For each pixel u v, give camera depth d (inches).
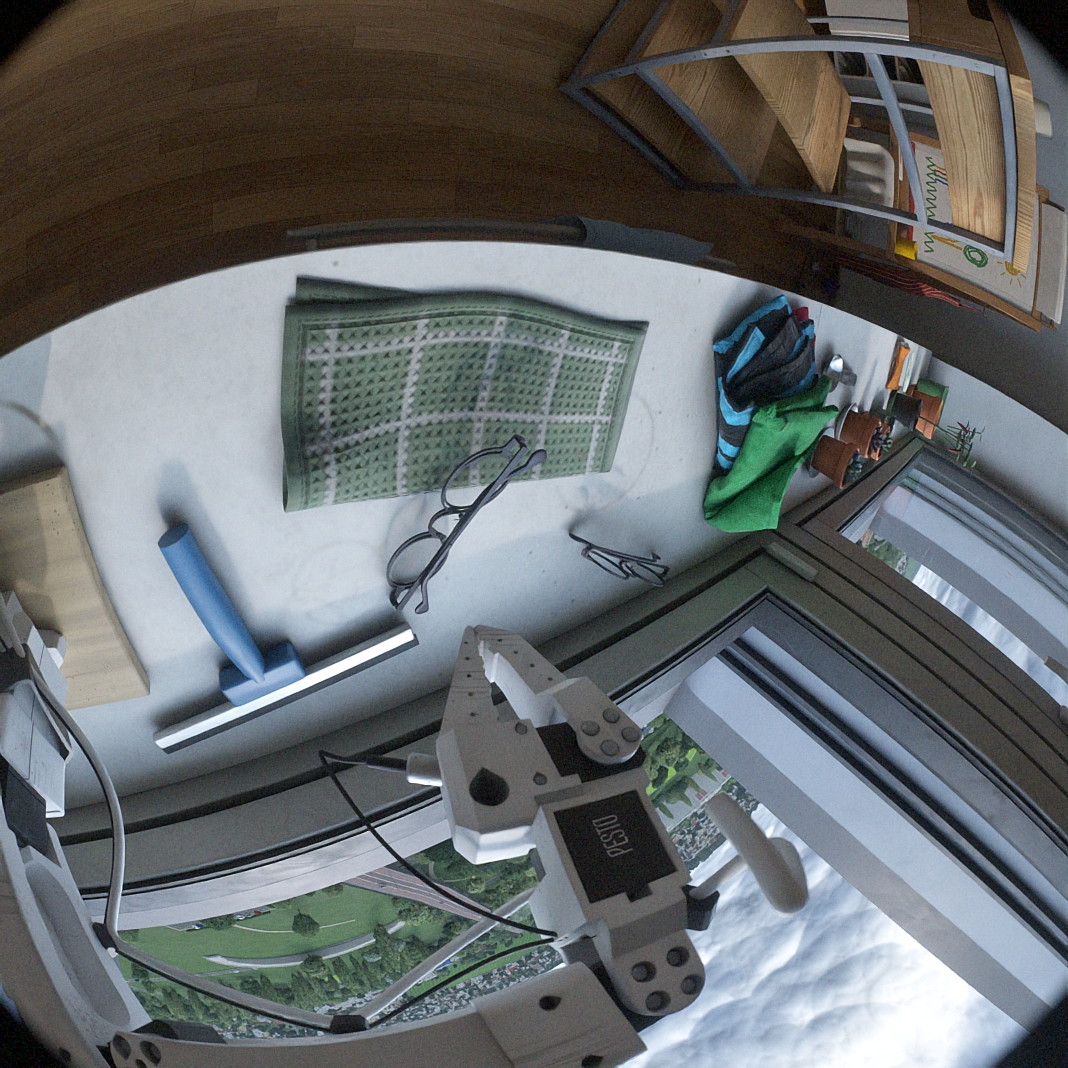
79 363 4.56
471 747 5.21
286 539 9.07
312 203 23.50
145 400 5.83
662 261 10.88
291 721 11.59
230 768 10.90
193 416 6.61
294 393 7.56
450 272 8.17
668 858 3.58
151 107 10.94
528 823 4.43
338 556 10.08
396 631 11.65
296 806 10.43
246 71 13.54
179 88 11.30
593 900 3.17
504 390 10.32
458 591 12.92
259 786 10.67
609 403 12.37
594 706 5.90
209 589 7.63
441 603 12.77
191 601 7.48
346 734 12.85
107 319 4.59
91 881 5.45
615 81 25.74
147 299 4.96
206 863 8.00
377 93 20.23
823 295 67.24
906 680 14.38
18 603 4.66
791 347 13.87
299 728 11.91
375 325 7.81
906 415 31.60
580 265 9.68
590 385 11.66
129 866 6.69
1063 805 5.72
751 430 14.30
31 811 2.35
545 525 13.60
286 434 7.67
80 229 13.11
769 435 13.98
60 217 11.26
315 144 20.69
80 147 8.93
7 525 4.14
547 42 22.41
